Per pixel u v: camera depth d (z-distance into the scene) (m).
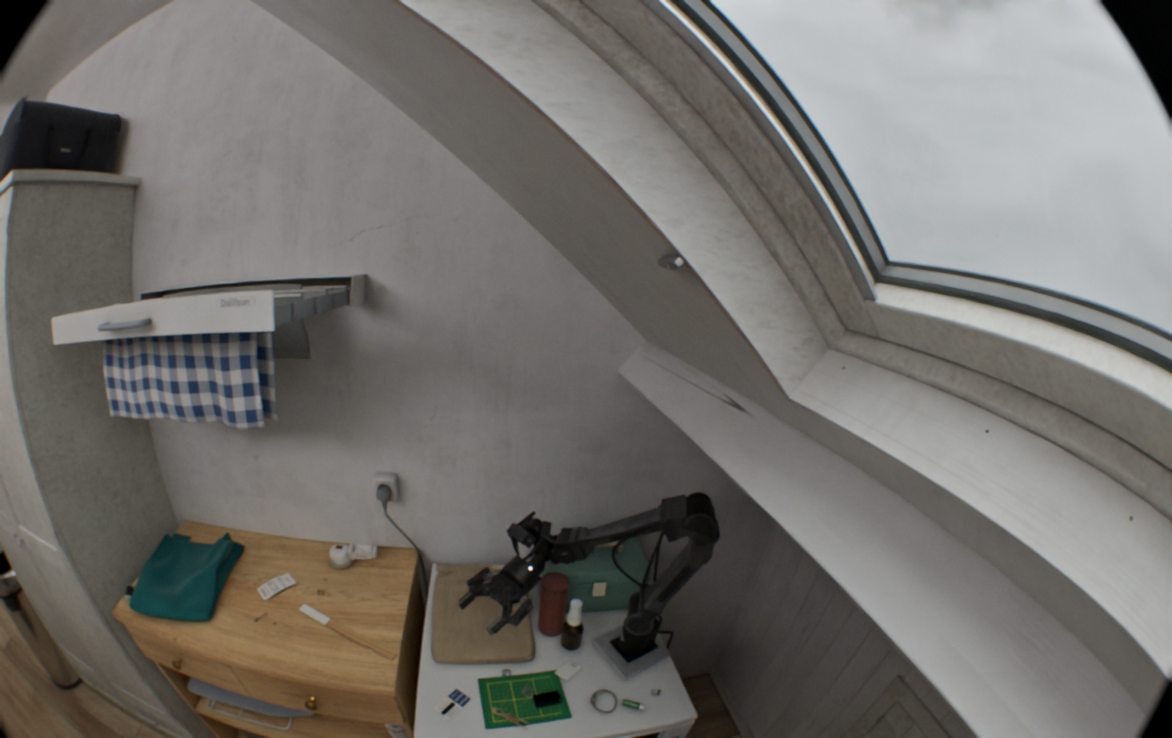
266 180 0.727
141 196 0.610
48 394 0.372
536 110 0.292
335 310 0.874
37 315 0.307
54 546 0.361
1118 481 0.079
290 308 0.539
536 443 1.080
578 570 0.958
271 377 0.620
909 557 0.272
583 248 0.677
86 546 0.464
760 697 1.239
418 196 0.831
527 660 0.808
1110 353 0.084
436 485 1.066
